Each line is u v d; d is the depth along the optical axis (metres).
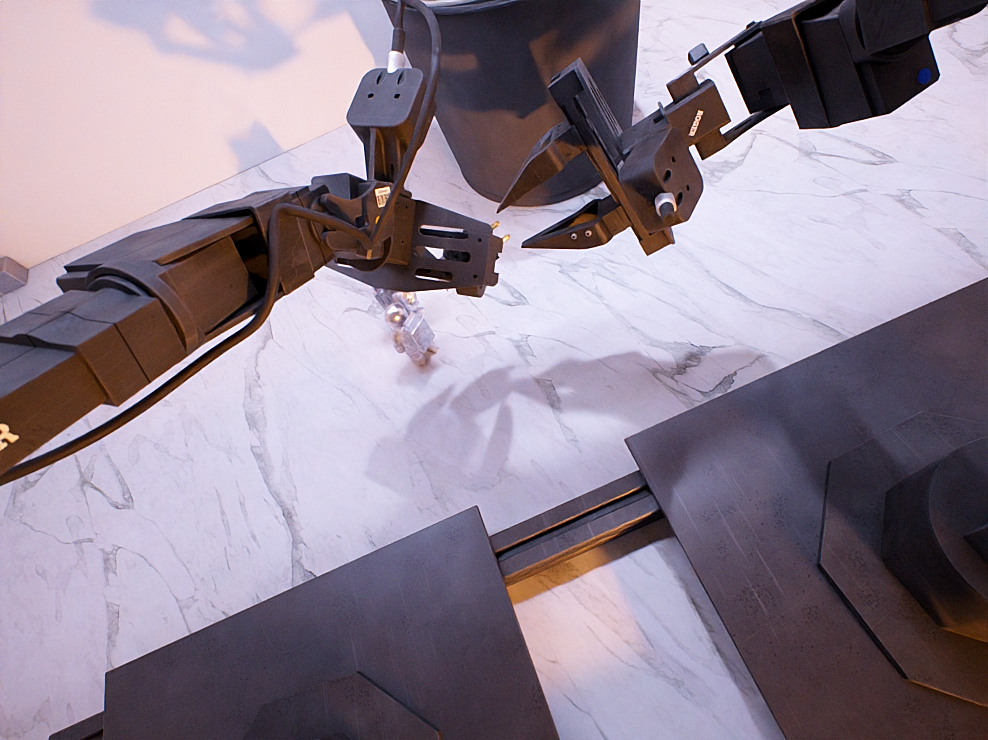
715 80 0.753
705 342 0.577
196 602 0.570
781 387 0.490
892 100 0.287
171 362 0.213
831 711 0.379
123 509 0.644
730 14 0.809
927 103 0.656
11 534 0.663
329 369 0.672
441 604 0.469
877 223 0.597
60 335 0.186
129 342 0.196
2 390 0.167
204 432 0.669
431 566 0.486
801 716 0.382
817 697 0.384
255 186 0.873
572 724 0.448
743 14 0.802
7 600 0.622
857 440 0.456
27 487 0.691
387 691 0.446
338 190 0.326
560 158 0.399
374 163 0.353
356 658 0.464
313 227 0.280
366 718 0.433
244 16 0.731
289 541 0.578
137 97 0.762
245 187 0.878
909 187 0.609
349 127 0.890
